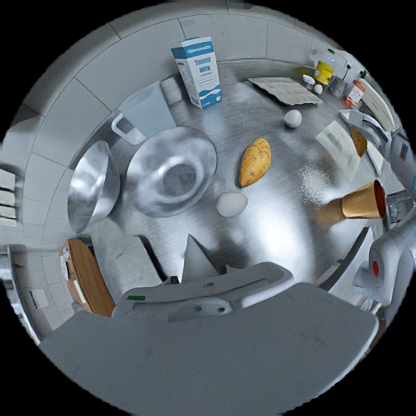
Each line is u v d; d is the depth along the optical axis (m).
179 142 0.216
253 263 0.205
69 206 0.211
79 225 0.207
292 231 0.198
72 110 0.114
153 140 0.203
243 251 0.211
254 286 0.102
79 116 0.150
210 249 0.223
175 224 0.240
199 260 0.184
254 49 0.125
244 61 0.174
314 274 0.174
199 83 0.183
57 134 0.128
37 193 0.177
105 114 0.214
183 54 0.097
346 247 0.159
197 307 0.085
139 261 0.227
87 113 0.164
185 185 0.240
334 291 0.209
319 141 0.200
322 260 0.174
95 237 0.287
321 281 0.825
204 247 0.225
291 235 0.198
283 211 0.206
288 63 0.148
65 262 0.553
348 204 0.145
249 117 0.242
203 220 0.231
